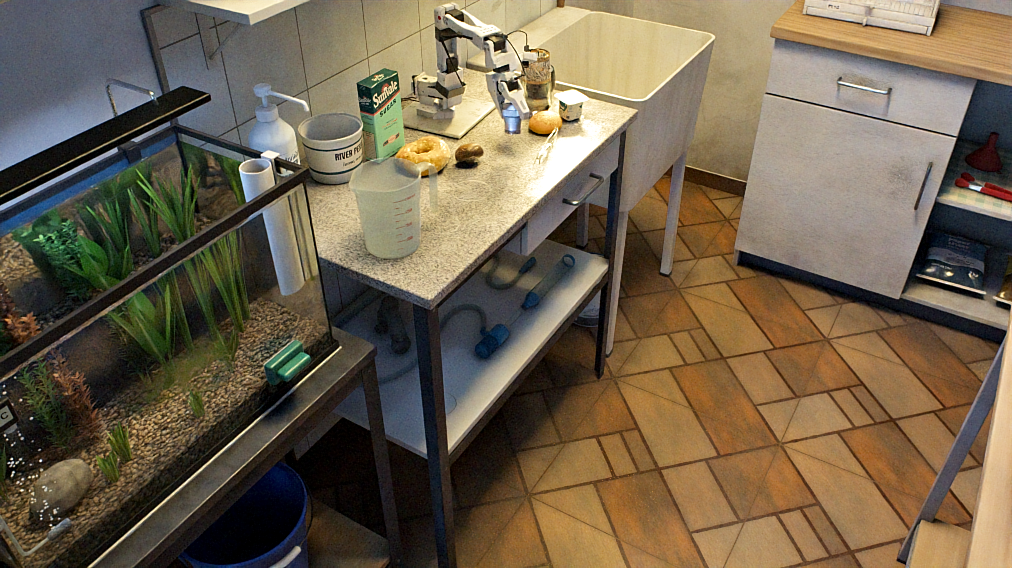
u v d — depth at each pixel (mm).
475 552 1960
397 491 2107
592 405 2347
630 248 2973
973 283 2556
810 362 2481
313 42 1673
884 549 1949
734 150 3172
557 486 2116
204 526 1204
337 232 1523
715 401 2354
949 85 2173
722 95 3077
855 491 2090
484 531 2007
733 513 2042
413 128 1862
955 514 2025
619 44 2494
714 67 3035
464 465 2175
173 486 1182
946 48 2194
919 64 2168
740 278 2823
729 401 2354
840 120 2386
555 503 2073
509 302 2056
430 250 1474
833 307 2692
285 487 1714
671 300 2729
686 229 3070
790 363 2478
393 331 1886
